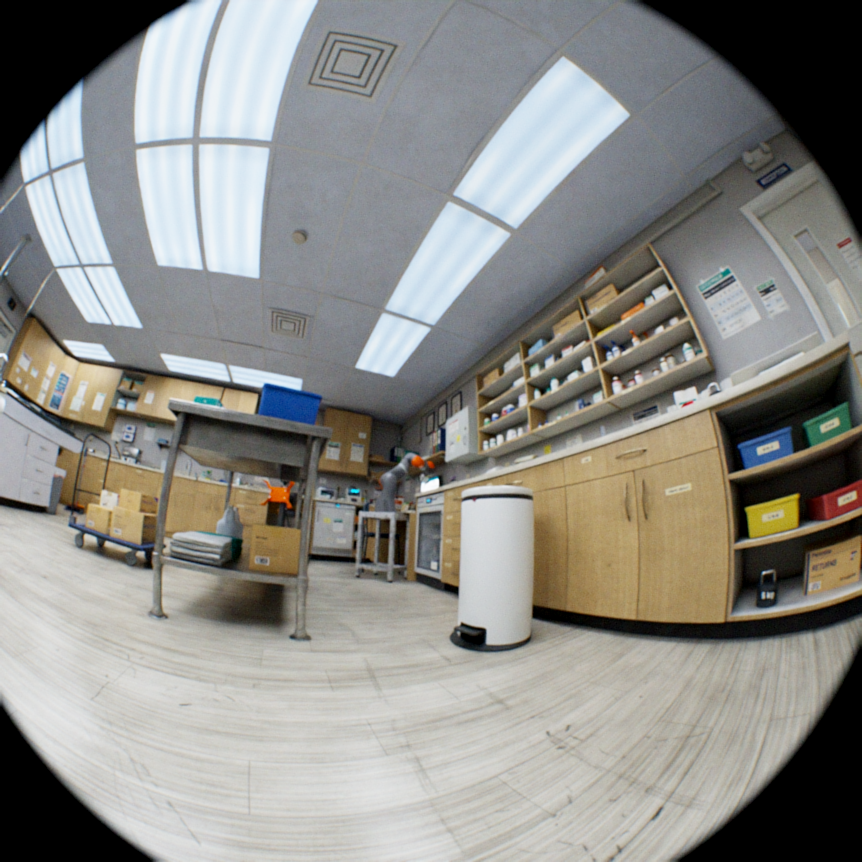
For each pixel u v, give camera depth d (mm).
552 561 1370
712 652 473
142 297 2156
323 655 866
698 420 793
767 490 714
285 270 2218
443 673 797
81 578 676
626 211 1371
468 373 3710
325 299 2608
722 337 1004
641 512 980
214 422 1121
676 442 878
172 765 160
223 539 1116
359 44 534
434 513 2708
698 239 1038
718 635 540
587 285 1834
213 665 585
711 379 1093
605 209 1420
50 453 1371
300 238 1865
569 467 1397
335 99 884
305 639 981
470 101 909
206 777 177
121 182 865
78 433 2948
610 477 1159
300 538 1118
